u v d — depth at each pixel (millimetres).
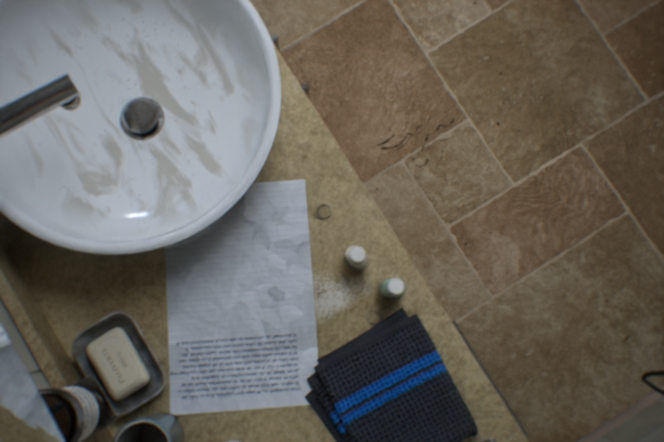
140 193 956
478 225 1794
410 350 943
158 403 949
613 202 1804
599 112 1837
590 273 1778
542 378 1742
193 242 978
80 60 980
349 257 905
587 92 1844
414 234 1790
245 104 958
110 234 903
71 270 973
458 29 1867
